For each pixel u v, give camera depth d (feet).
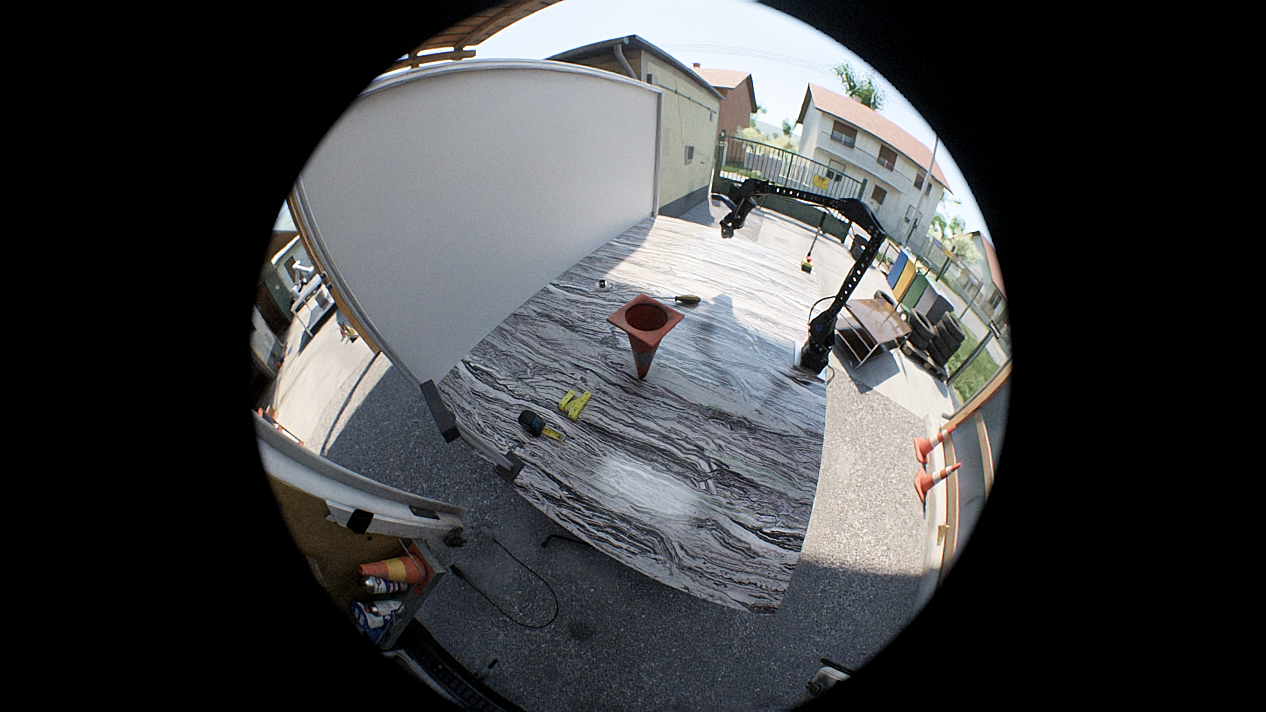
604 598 3.091
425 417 5.157
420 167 1.161
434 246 1.710
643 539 1.528
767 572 1.279
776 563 1.313
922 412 4.924
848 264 11.711
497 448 1.935
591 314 3.007
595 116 2.409
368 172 0.770
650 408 2.219
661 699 1.579
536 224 2.730
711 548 1.460
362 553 0.855
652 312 2.003
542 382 2.382
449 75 0.719
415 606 1.013
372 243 1.132
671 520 1.615
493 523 3.805
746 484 1.759
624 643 2.500
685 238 4.507
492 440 1.978
